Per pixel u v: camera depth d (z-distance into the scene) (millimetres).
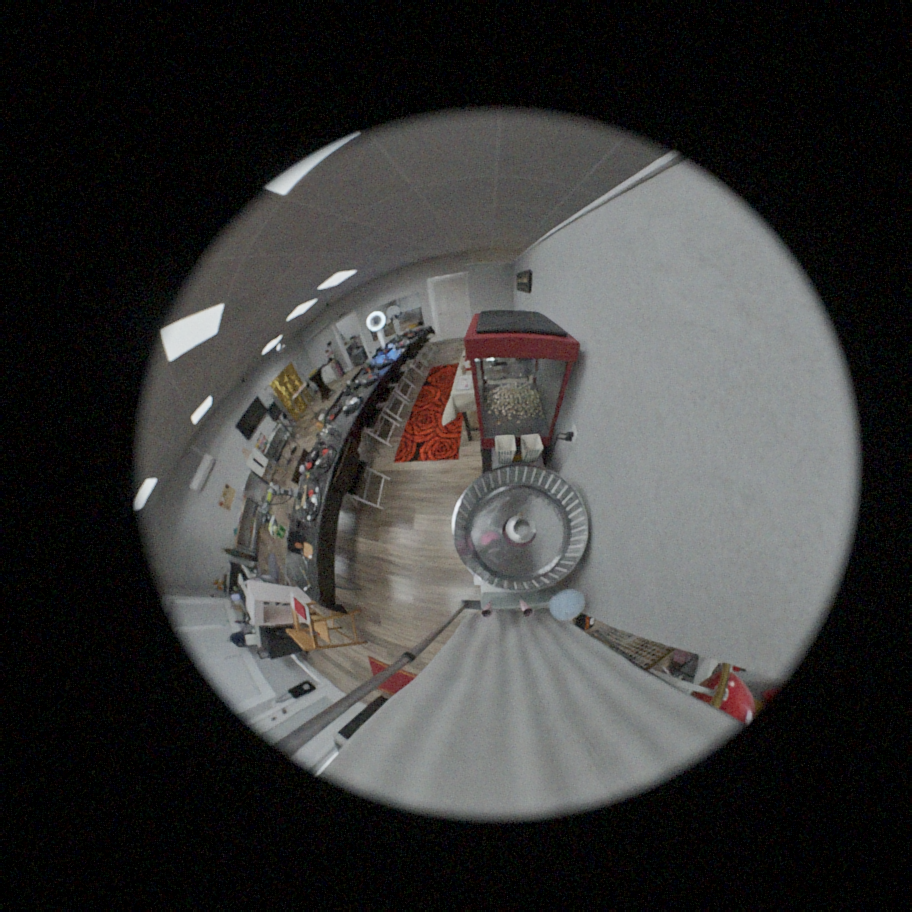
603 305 344
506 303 2163
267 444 1652
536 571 697
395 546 1518
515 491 907
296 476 1102
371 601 1132
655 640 118
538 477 837
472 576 1398
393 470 1989
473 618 808
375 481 1911
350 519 1632
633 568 353
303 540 757
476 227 601
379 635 888
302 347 2259
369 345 3739
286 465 2128
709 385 111
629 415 416
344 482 1169
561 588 949
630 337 302
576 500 722
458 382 1582
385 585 1273
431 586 1326
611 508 537
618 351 384
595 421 634
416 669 690
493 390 1276
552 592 760
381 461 2064
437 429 2291
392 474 1960
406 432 2290
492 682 174
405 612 1135
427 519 1685
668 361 204
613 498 529
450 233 685
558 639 422
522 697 106
